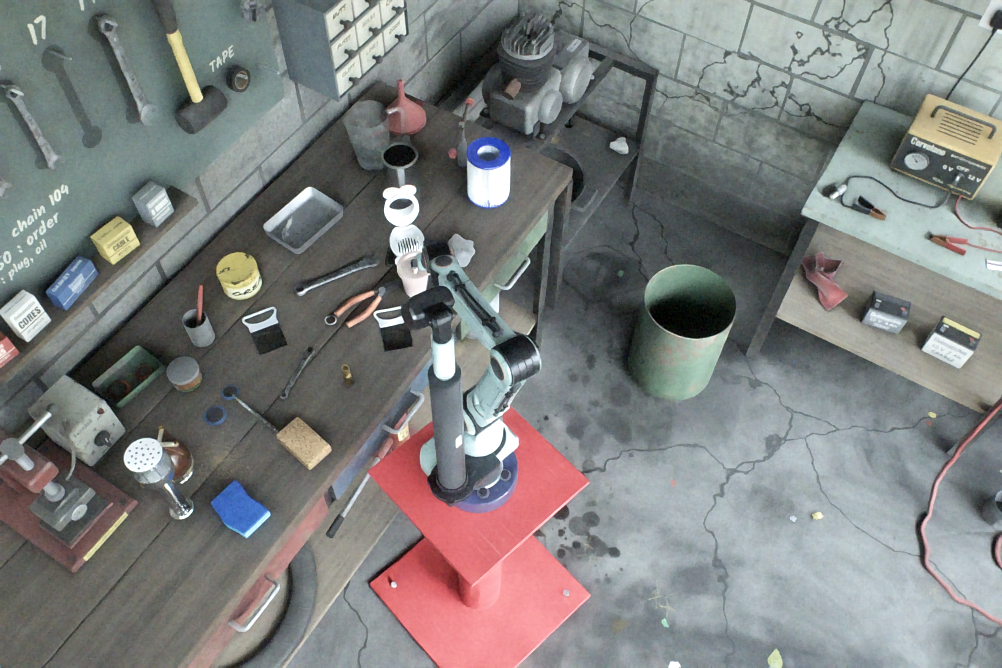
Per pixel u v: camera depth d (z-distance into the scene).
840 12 2.447
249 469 1.803
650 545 2.616
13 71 1.468
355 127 2.344
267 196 2.207
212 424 1.856
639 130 3.078
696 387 2.837
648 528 2.645
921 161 2.346
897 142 2.493
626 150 3.072
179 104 1.833
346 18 1.972
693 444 2.799
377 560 2.582
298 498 1.769
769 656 2.443
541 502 1.864
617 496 2.700
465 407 1.609
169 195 1.904
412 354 1.958
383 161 2.098
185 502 1.719
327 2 1.910
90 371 1.925
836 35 2.505
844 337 2.715
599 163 3.062
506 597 2.512
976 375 2.646
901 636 2.480
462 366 2.689
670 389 2.822
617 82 3.062
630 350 2.910
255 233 2.142
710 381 2.927
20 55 1.466
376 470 1.900
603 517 2.662
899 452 2.792
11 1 1.409
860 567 2.587
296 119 2.236
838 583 2.560
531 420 2.839
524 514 1.849
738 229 3.253
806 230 2.440
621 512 2.672
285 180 2.237
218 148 2.001
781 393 2.905
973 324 2.747
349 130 2.337
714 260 3.205
